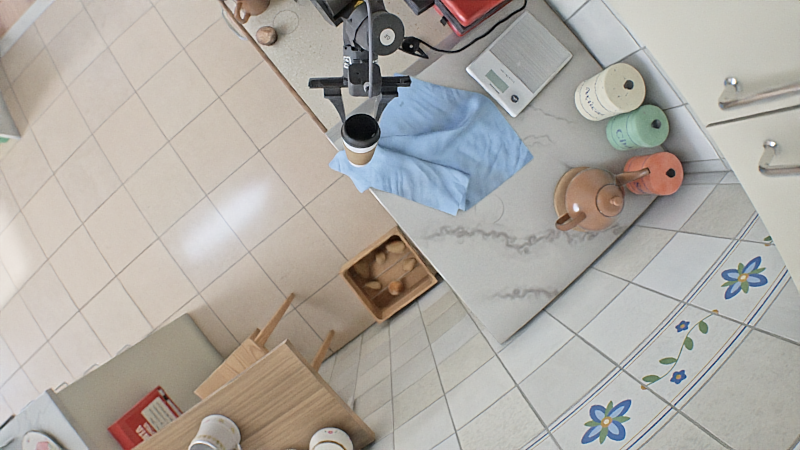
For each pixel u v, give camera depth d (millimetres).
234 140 1768
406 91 864
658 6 265
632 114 758
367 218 1736
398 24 538
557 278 830
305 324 1699
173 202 1747
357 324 1698
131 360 1198
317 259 1723
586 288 782
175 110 1782
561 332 714
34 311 1702
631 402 444
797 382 275
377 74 560
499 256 835
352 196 1744
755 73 221
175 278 1717
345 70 625
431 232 841
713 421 325
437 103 862
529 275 831
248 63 1797
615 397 473
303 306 1706
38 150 1773
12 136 1712
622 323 601
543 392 597
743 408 307
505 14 879
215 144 1767
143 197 1749
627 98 727
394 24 535
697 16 238
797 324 327
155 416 1050
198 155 1764
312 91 867
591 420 468
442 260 836
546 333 750
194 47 1807
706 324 453
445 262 835
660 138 735
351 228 1733
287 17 882
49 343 1688
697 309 490
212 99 1784
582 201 751
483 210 844
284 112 1777
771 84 213
